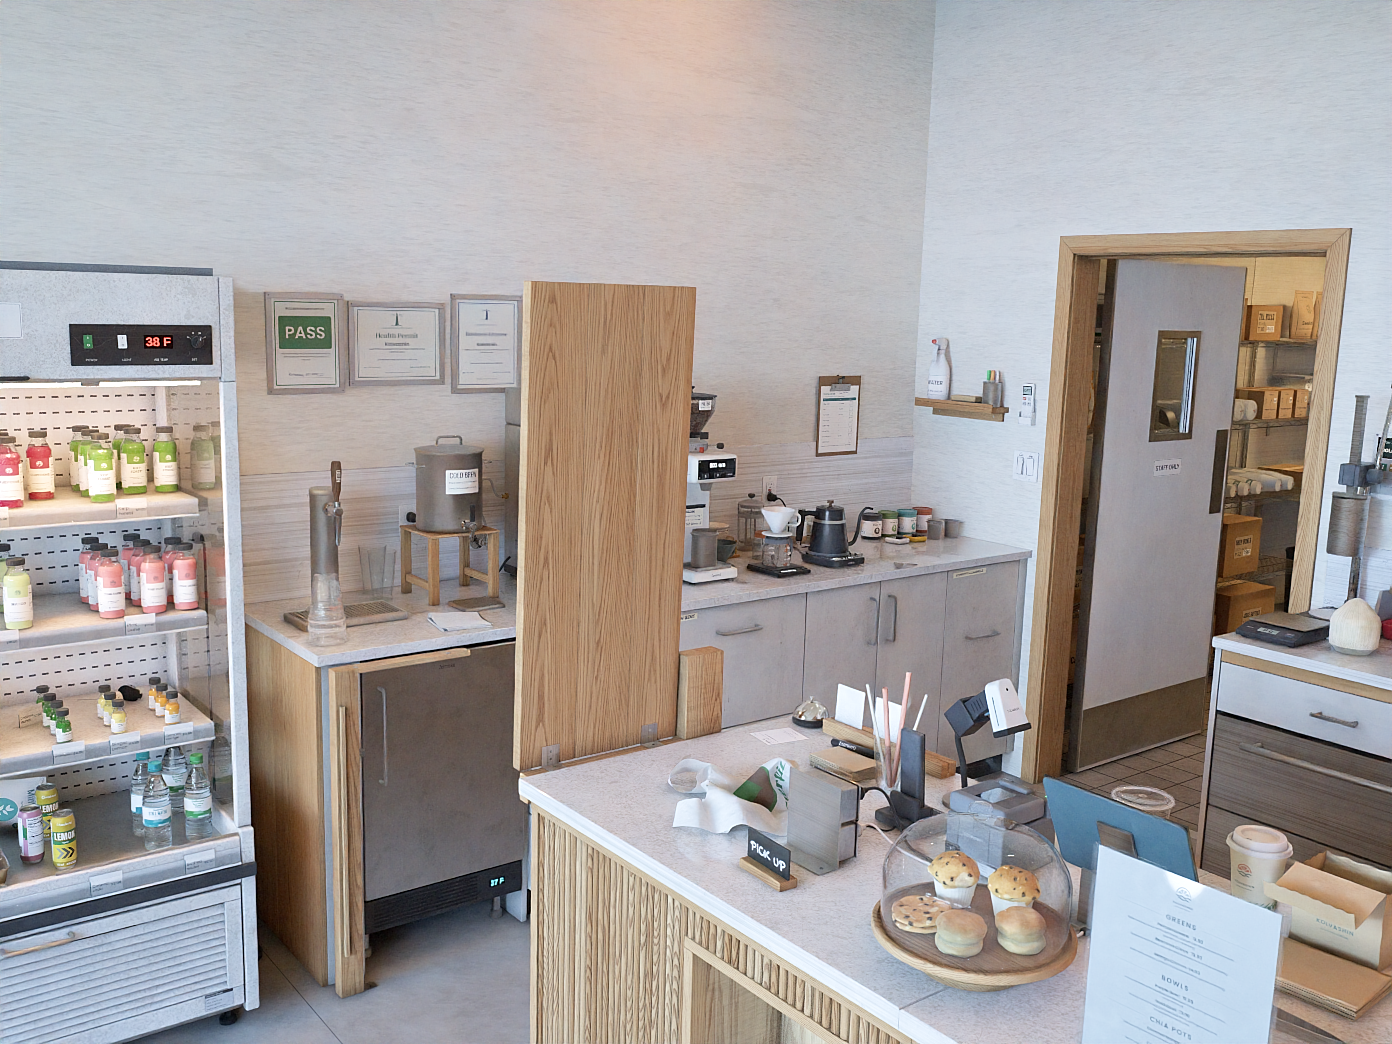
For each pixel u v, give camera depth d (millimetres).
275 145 3673
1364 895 1815
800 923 1932
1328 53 3959
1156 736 5511
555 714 2549
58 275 2744
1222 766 3759
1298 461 7454
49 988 2938
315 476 3879
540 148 4185
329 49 3725
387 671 3429
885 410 5333
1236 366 5456
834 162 4959
